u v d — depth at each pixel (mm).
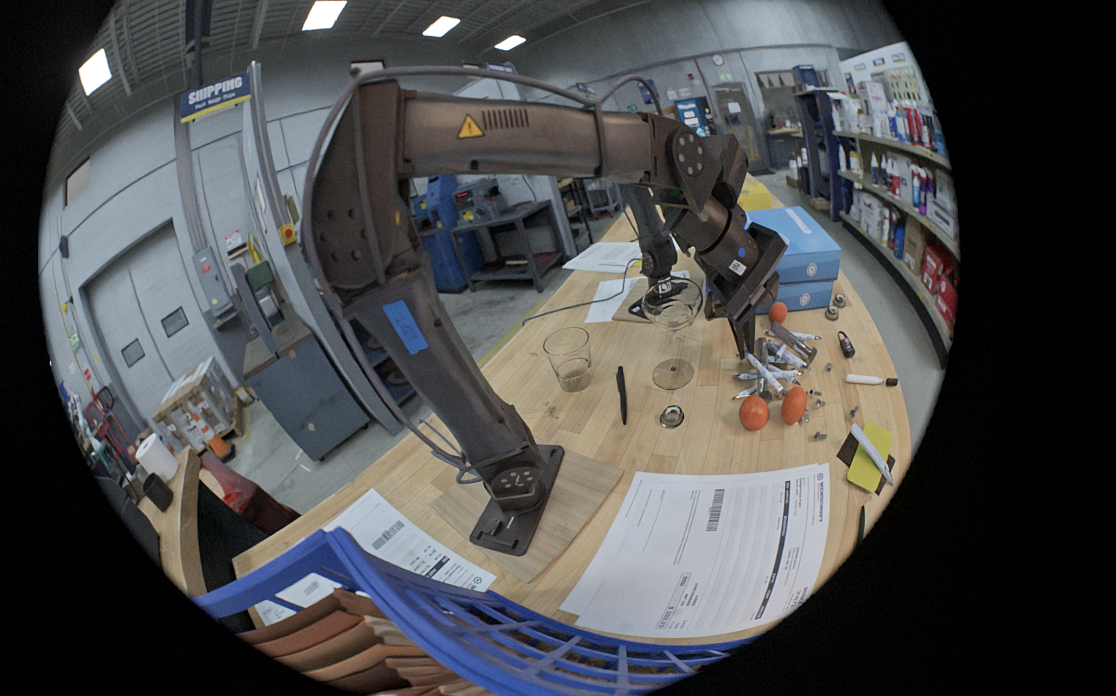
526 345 671
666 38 4396
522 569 170
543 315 782
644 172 195
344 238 146
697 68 4331
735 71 3723
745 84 3712
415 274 171
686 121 4643
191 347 1988
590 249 1132
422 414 1624
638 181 197
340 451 1351
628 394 410
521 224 2670
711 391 323
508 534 221
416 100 149
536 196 3213
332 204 140
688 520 158
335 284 150
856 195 927
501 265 3378
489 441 212
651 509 200
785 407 186
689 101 4387
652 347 492
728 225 210
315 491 989
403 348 182
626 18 4680
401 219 175
